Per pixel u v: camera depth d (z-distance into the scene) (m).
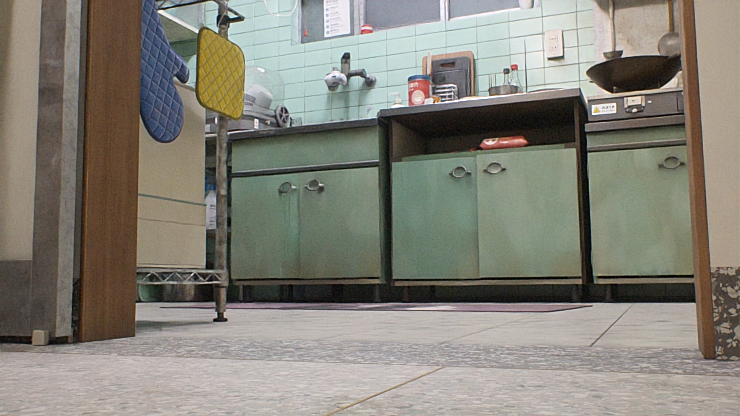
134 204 1.231
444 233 2.839
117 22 1.215
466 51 3.356
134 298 1.219
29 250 1.119
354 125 2.978
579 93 2.646
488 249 2.745
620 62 2.682
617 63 2.690
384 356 0.850
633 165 2.575
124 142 1.216
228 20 1.742
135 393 0.585
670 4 3.044
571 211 2.660
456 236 2.820
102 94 1.173
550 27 3.257
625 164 2.585
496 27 3.354
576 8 3.222
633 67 2.674
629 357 0.806
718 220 0.787
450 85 3.326
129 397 0.564
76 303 1.118
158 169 1.547
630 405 0.501
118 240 1.190
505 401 0.524
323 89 3.672
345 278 3.035
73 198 1.112
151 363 0.806
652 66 2.664
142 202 1.493
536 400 0.526
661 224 2.521
